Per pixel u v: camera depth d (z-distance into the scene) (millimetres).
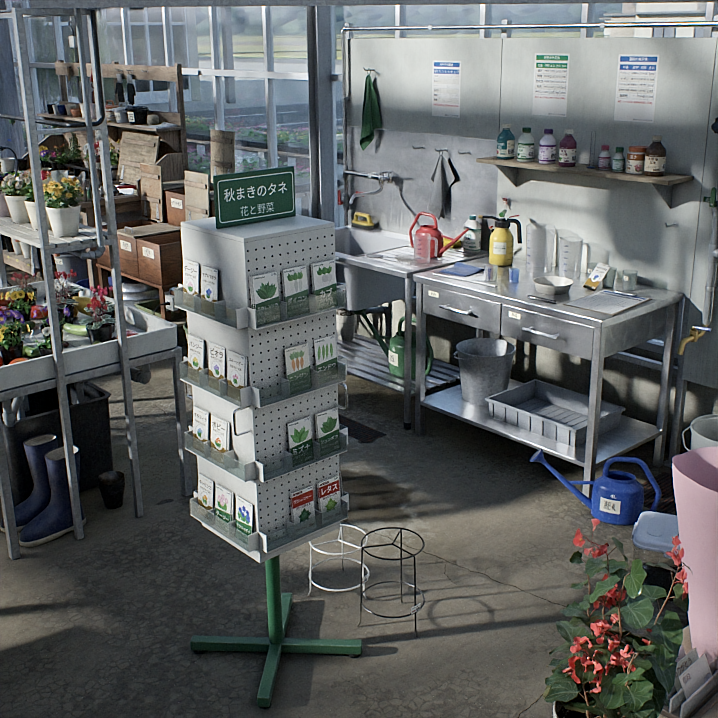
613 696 1298
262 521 2620
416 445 4473
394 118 5041
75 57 7670
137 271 5961
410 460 4319
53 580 3400
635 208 4075
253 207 2530
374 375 4877
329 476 2755
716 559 1617
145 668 2923
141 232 5992
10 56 7875
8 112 8134
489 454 4370
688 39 3731
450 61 4665
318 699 2779
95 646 3031
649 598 1360
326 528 2798
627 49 3937
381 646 3016
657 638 1330
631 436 4107
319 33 5433
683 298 4169
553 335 3791
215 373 2584
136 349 3681
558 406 4437
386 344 5331
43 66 8356
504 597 3269
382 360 5073
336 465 2764
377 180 5255
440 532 3696
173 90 6930
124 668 2924
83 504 3946
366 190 5341
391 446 4467
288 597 3203
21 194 3656
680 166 3876
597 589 1292
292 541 2664
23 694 2814
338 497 2779
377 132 5171
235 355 2494
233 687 2834
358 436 4579
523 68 4349
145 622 3152
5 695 2810
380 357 5136
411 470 4221
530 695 2787
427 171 4955
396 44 4912
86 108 3253
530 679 2855
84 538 3680
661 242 4017
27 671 2915
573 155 4105
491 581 3365
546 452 3999
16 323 3739
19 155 8195
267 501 2615
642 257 4101
